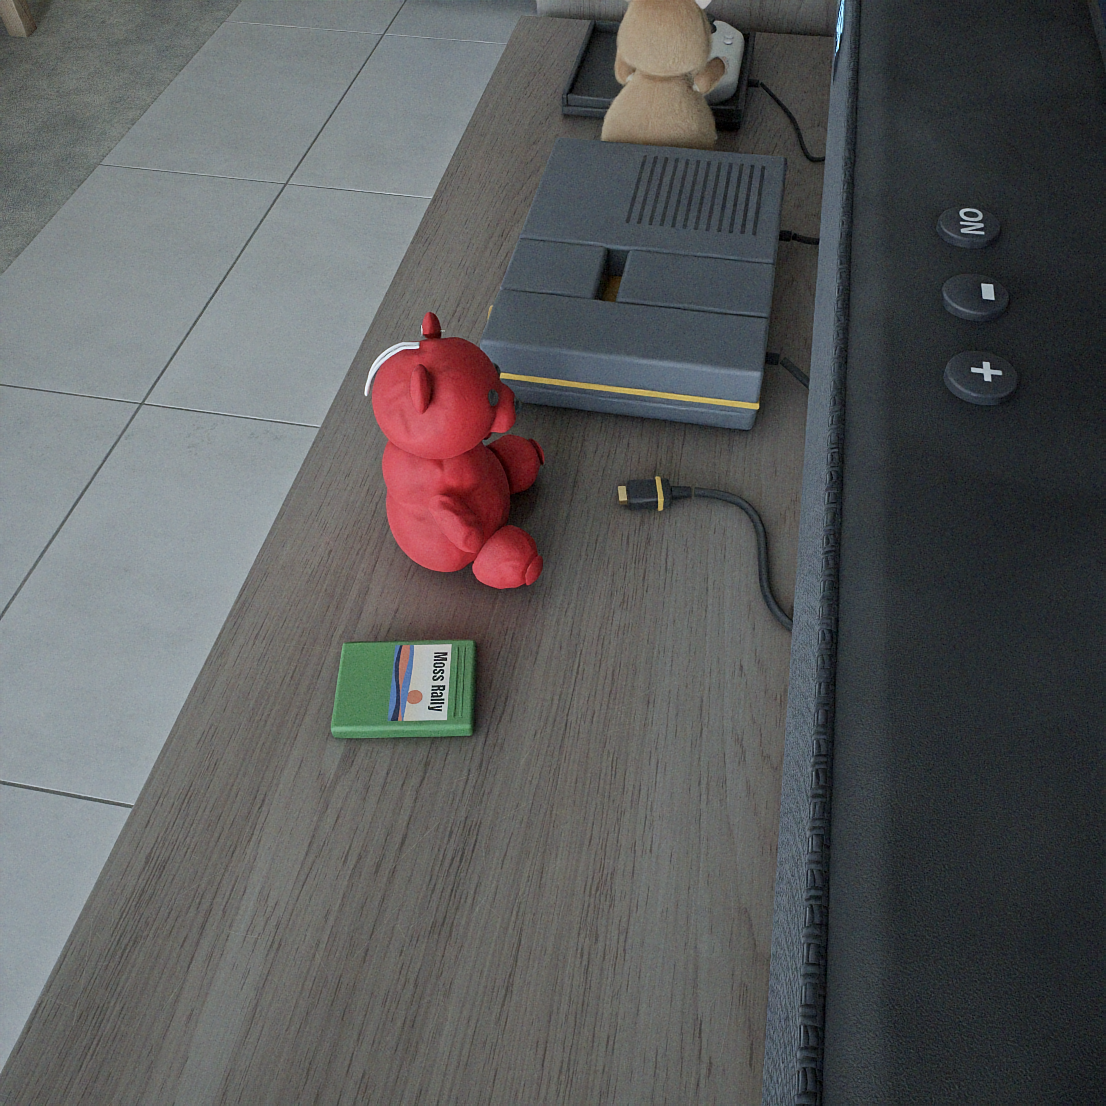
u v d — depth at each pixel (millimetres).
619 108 918
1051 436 255
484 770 583
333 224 1824
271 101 2101
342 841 558
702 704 608
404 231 1807
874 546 236
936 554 232
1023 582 227
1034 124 347
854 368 278
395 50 2232
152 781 583
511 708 608
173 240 1801
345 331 1637
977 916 181
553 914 531
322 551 687
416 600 660
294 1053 492
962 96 360
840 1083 168
